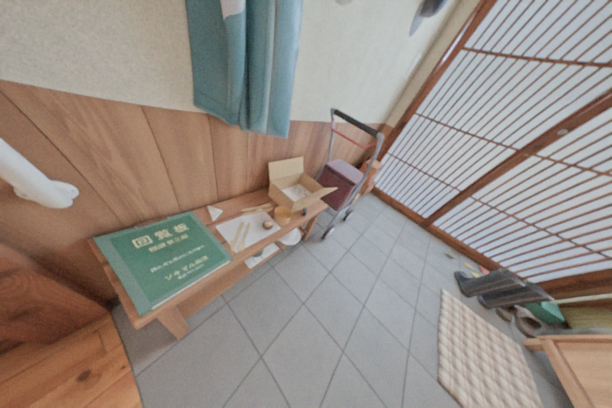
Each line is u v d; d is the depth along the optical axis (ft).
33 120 1.265
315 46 2.264
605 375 3.477
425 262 5.284
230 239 2.249
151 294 1.587
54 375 2.087
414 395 2.865
